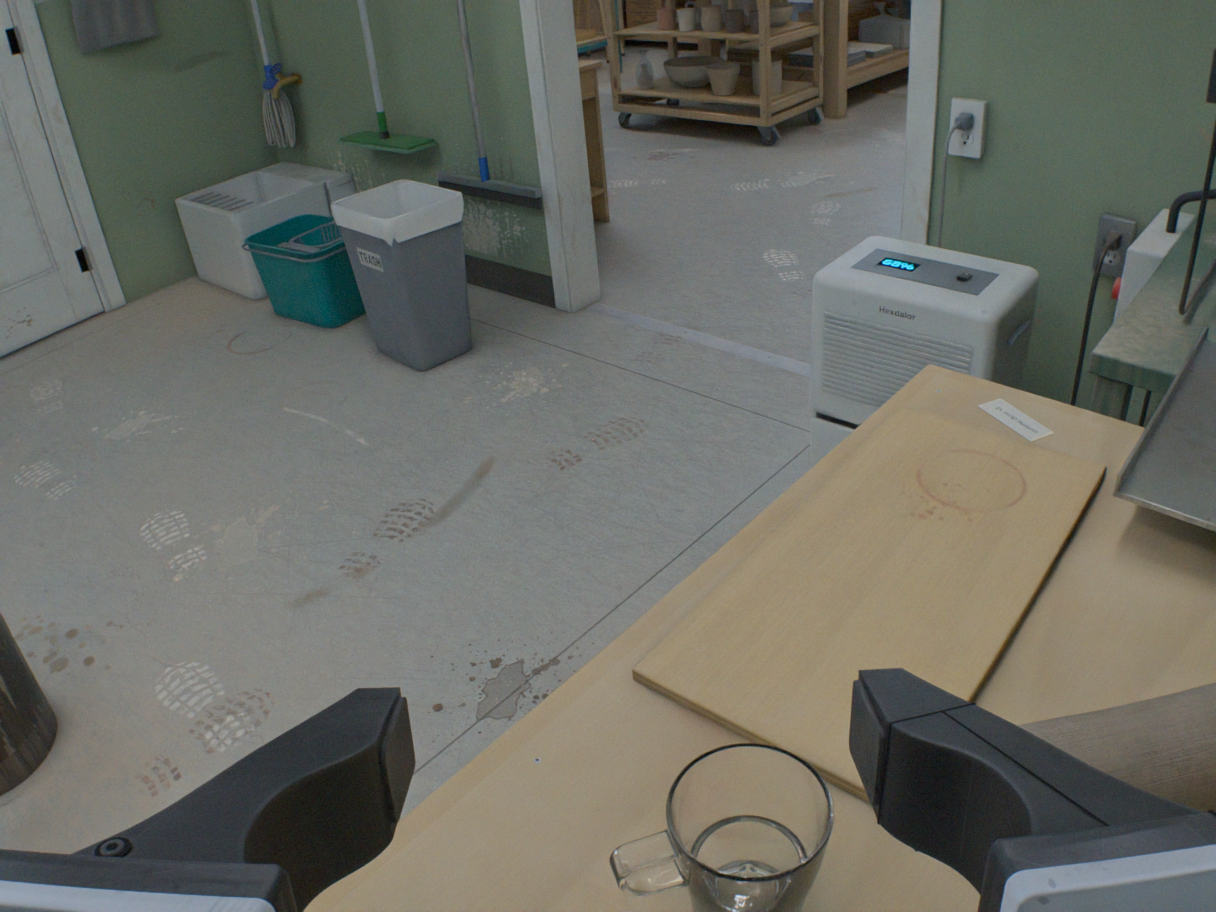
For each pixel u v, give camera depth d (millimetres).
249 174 3486
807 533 736
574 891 507
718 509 1962
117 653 1735
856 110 4755
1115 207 1650
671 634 656
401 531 1995
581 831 541
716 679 617
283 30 3188
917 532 724
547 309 2894
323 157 3397
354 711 162
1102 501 752
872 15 5489
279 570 1916
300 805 141
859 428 879
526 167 2692
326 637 1733
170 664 1700
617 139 4581
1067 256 1762
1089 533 720
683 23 4274
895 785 151
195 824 128
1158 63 1472
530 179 2705
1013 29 1618
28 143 2879
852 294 1621
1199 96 1451
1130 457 691
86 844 1360
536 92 2503
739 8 4298
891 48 4975
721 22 4207
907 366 1616
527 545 1917
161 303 3303
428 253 2452
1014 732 144
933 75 1757
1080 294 1780
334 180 3265
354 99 3097
